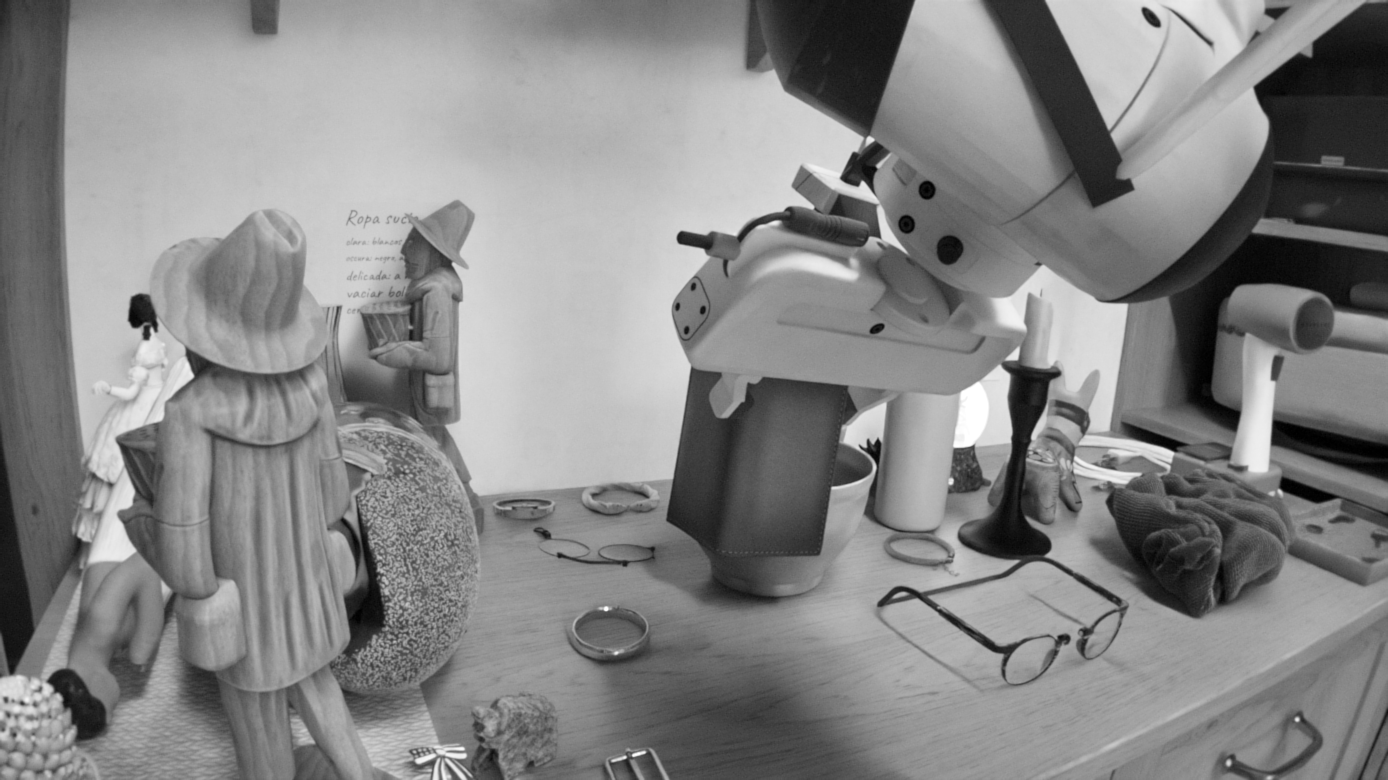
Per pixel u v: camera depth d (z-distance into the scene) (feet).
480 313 2.682
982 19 0.715
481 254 2.638
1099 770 1.590
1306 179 3.270
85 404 2.187
